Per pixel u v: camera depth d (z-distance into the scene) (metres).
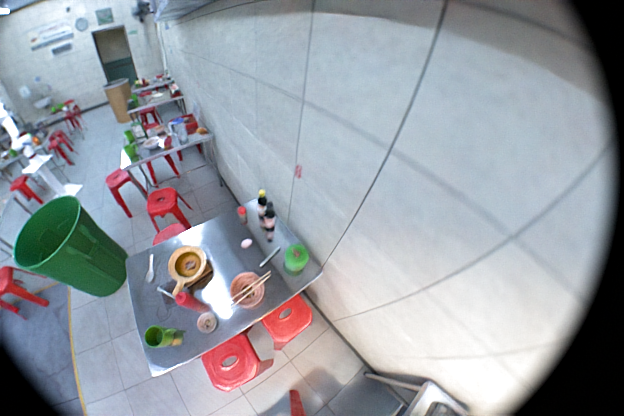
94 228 0.997
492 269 0.241
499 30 0.141
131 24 3.559
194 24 1.120
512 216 0.201
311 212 0.763
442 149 0.283
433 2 0.193
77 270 0.800
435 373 0.418
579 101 0.086
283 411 0.711
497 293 0.233
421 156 0.322
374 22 0.286
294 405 0.646
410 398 0.602
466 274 0.293
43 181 1.890
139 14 3.357
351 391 0.799
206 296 0.699
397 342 0.568
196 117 1.970
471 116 0.223
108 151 2.588
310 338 1.093
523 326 0.178
